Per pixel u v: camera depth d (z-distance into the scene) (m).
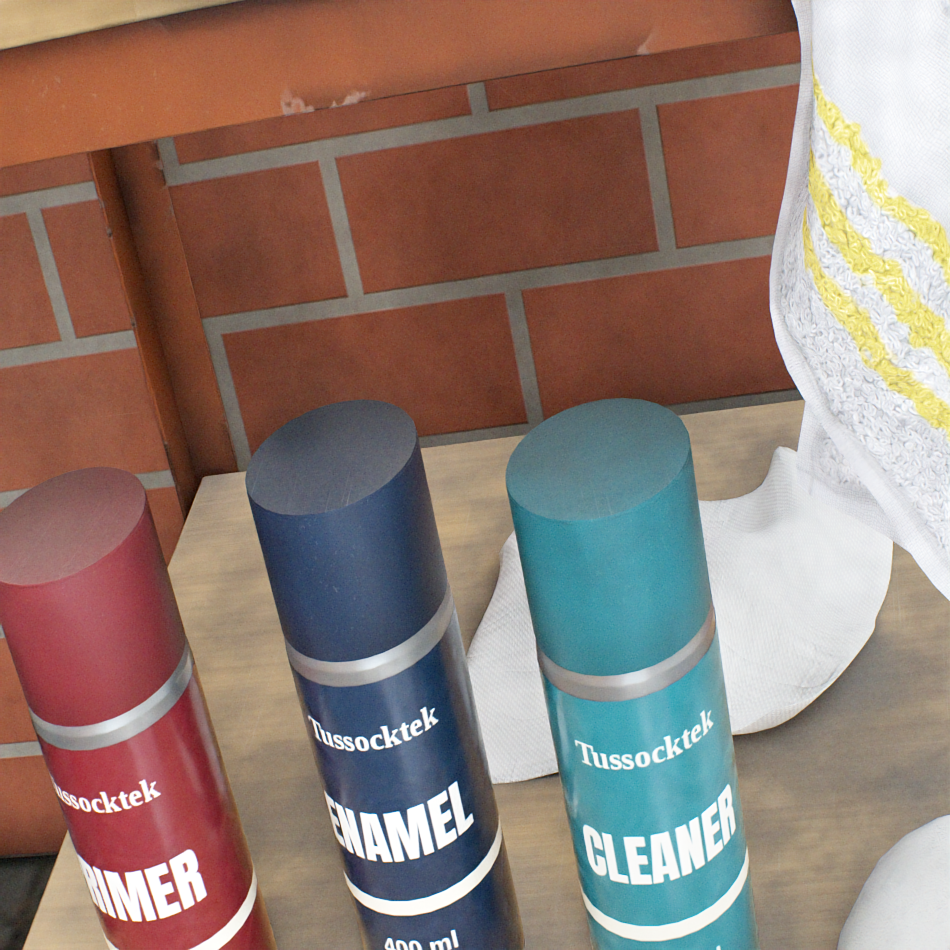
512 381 1.181
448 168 1.123
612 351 1.162
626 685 0.666
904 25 0.398
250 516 1.111
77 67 0.493
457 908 0.757
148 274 1.108
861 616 0.921
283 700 0.976
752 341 1.146
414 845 0.739
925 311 0.420
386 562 0.690
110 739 0.711
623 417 0.680
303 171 1.137
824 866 0.809
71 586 0.683
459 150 1.117
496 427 1.197
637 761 0.680
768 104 1.078
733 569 0.905
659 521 0.645
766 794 0.850
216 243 1.166
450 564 1.033
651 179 1.109
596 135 1.101
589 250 1.134
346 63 0.482
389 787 0.727
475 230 1.139
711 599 0.690
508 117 1.104
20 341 1.216
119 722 0.710
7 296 1.203
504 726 0.922
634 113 1.092
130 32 0.486
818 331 0.437
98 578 0.687
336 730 0.721
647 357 1.161
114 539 0.693
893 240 0.414
